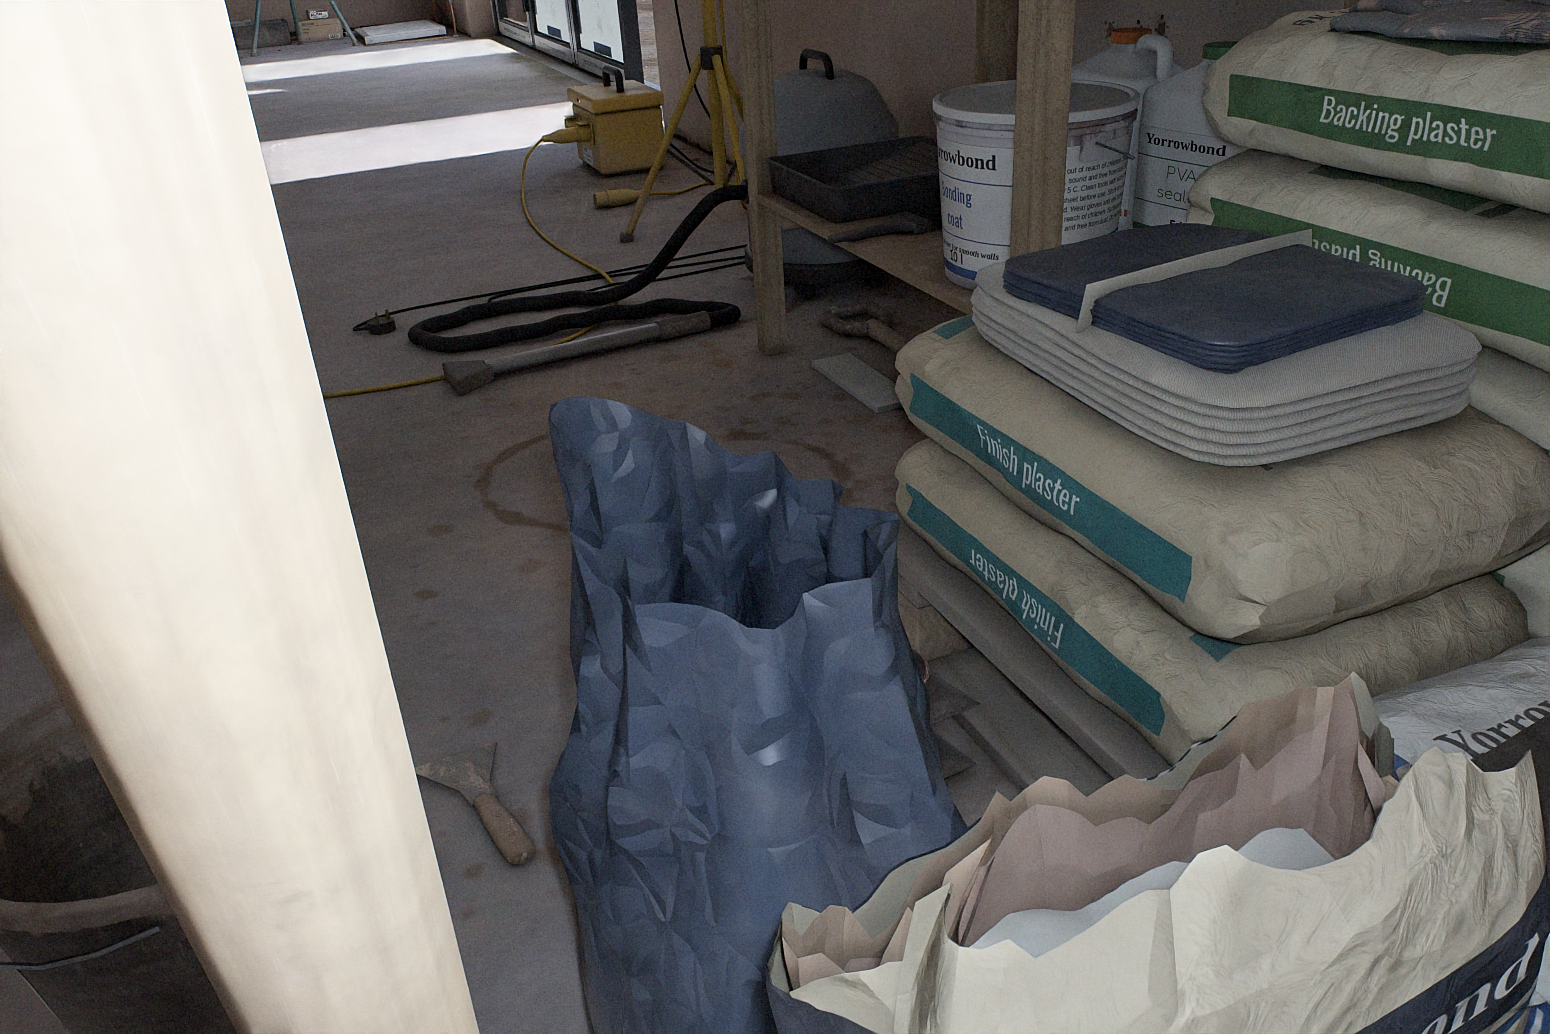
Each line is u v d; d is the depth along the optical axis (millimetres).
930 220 1917
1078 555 1126
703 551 891
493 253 3136
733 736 666
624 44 5231
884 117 2531
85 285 70
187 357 76
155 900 796
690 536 887
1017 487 1137
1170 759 1012
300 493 89
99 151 66
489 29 7599
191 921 116
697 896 700
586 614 806
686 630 664
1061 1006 364
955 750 1252
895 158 2246
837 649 681
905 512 1383
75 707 96
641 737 682
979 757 1281
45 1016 1049
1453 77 1069
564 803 801
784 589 891
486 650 1511
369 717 107
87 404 74
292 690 96
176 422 77
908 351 1296
